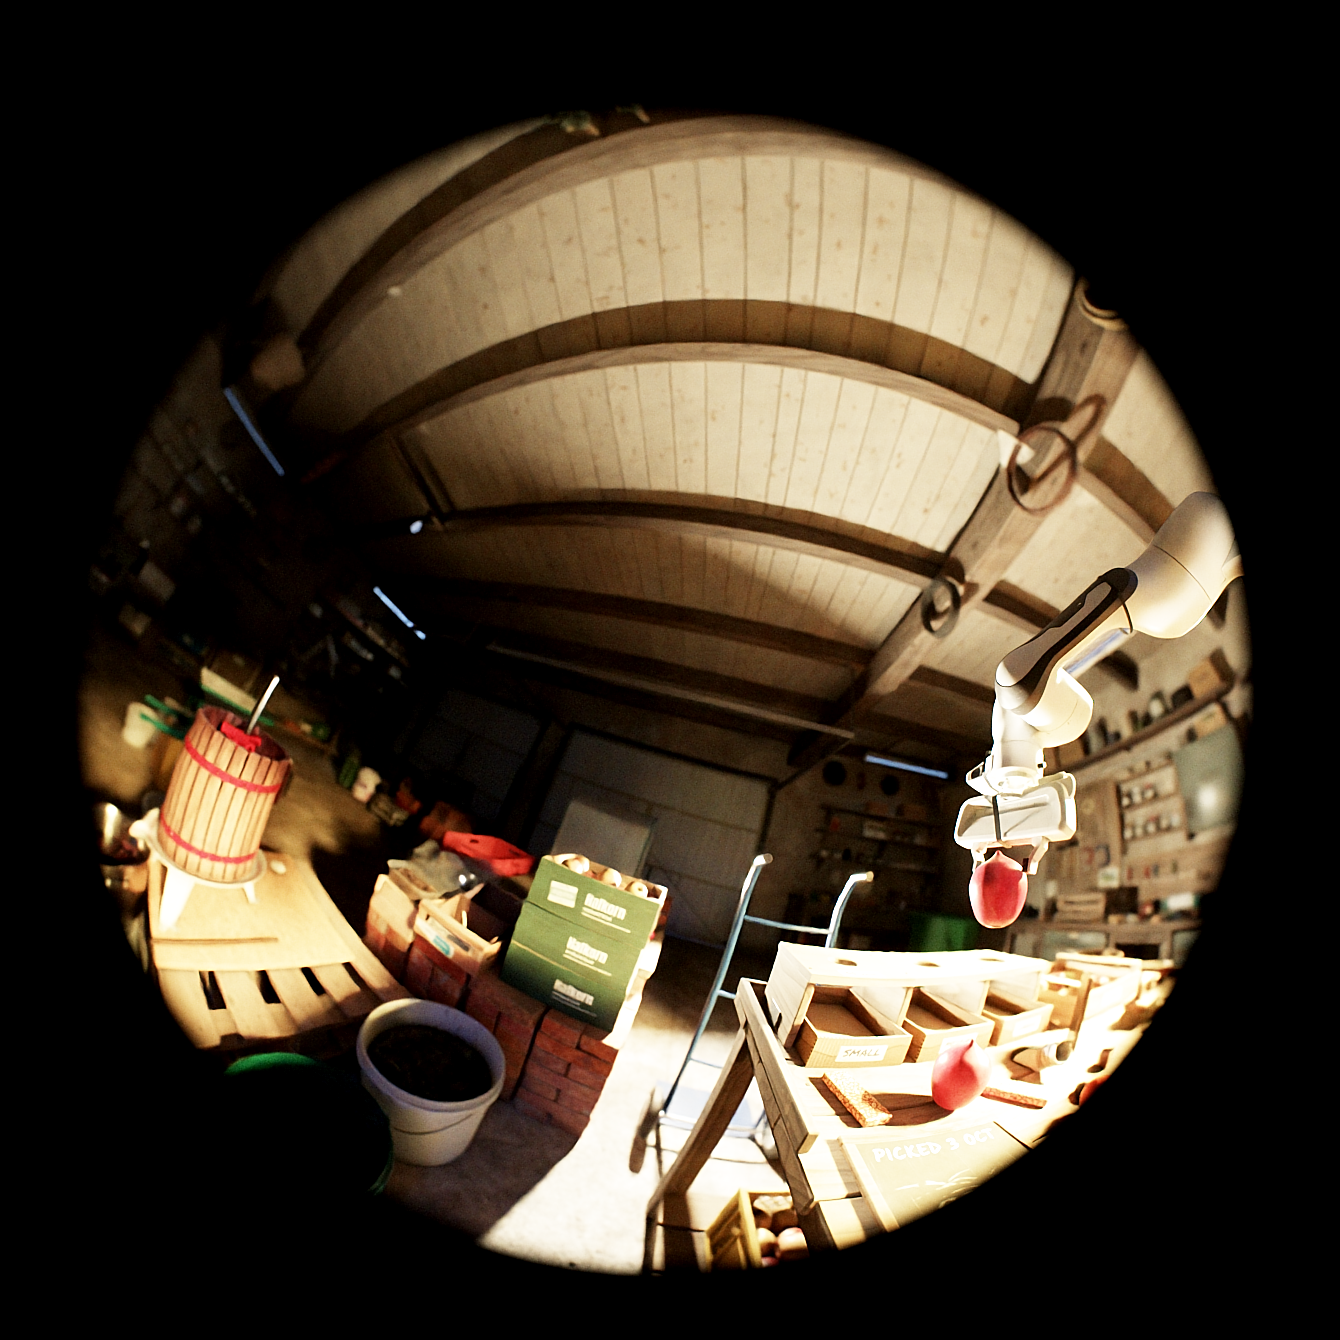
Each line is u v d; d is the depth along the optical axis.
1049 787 0.201
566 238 0.394
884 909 2.233
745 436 1.117
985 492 0.804
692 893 3.036
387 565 3.027
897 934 2.321
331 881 0.952
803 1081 0.191
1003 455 0.541
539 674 4.253
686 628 2.272
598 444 1.335
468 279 0.501
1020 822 0.225
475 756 4.044
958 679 1.816
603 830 1.889
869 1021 0.307
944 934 1.352
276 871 0.491
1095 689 1.091
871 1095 0.131
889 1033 0.247
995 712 0.346
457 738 4.214
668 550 1.893
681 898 3.017
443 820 2.252
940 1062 0.123
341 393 0.938
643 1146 0.313
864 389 0.737
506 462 1.522
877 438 0.888
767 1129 0.356
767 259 0.413
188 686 0.917
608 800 3.627
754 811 3.440
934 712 2.308
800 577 1.733
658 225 0.350
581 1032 0.532
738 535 1.446
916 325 0.422
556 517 1.660
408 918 0.670
